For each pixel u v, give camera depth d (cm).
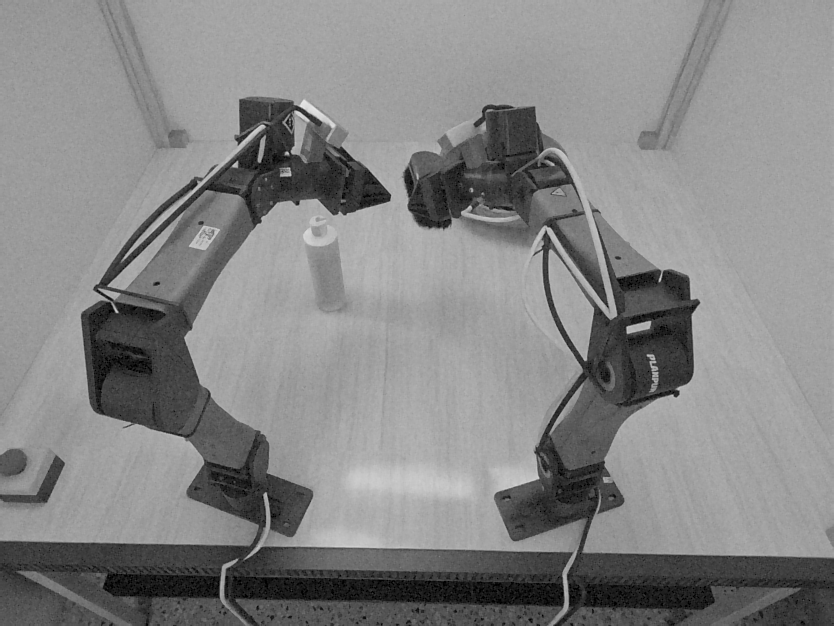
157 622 139.5
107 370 52.1
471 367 100.3
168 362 49.9
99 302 50.2
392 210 131.2
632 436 90.7
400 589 123.2
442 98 141.6
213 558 78.8
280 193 70.3
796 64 98.4
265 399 96.2
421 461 88.1
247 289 114.1
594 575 76.8
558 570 77.2
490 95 140.7
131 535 80.8
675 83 136.1
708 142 127.8
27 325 100.7
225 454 68.2
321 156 72.5
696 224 126.6
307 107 71.3
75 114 114.2
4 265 94.9
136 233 54.5
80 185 116.1
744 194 113.5
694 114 134.3
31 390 97.9
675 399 95.3
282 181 69.5
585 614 139.7
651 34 128.4
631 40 129.5
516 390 96.9
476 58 133.6
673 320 52.8
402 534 80.5
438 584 123.8
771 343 103.3
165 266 53.8
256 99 65.2
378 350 103.1
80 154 116.0
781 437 90.3
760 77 108.6
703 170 129.9
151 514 82.8
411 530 80.8
